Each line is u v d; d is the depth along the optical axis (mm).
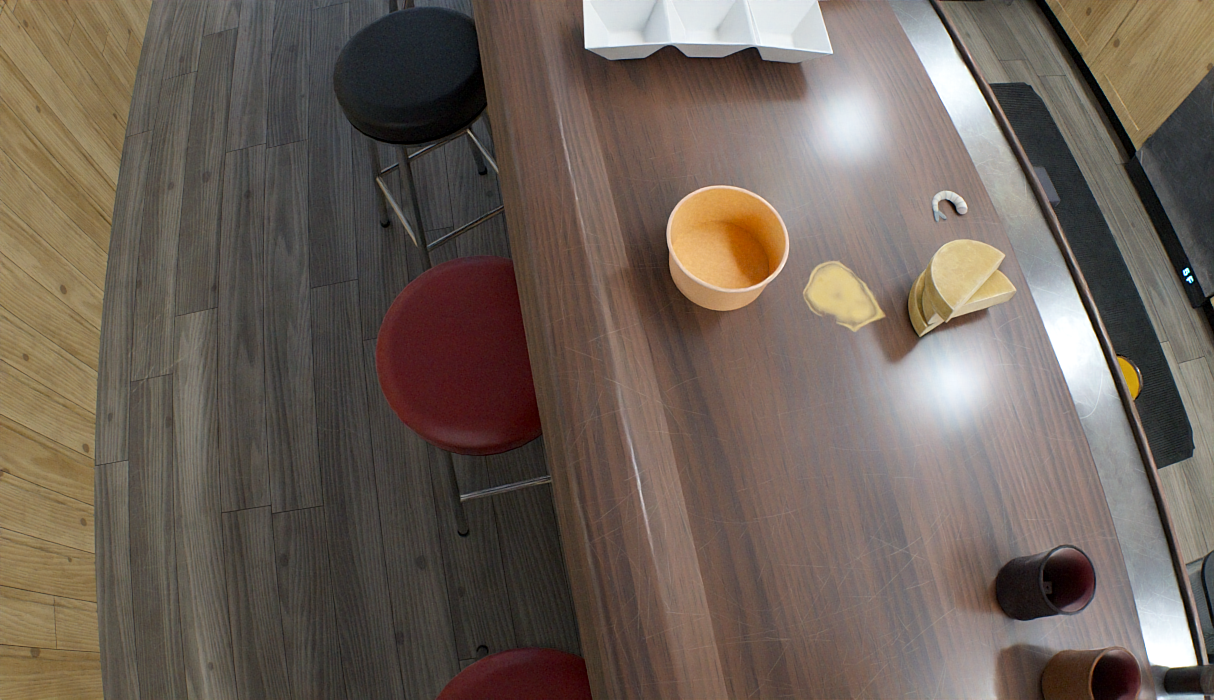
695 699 752
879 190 1014
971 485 861
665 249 972
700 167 1020
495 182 2272
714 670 777
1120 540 861
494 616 1814
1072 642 788
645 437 860
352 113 1460
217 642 1763
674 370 911
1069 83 2516
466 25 1524
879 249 979
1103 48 2311
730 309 938
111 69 2265
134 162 2311
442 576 1847
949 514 848
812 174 1020
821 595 815
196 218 2224
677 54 1098
